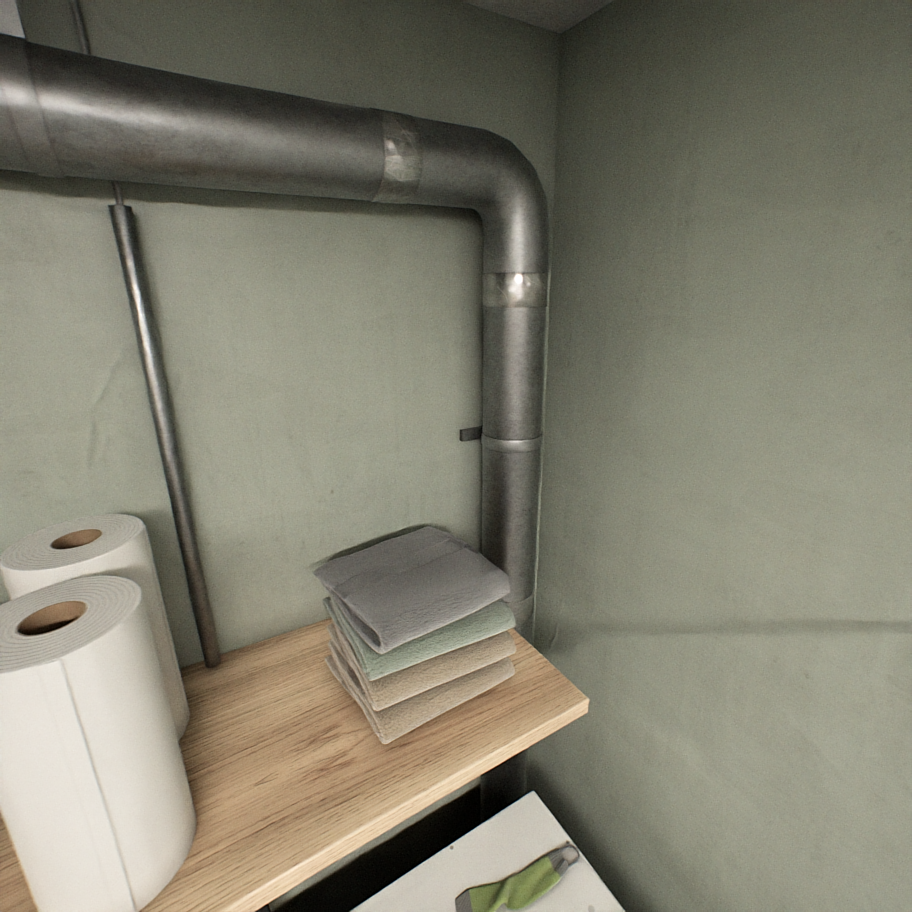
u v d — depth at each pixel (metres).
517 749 0.619
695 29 0.603
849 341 0.521
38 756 0.373
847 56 0.486
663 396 0.732
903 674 0.532
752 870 0.739
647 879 0.944
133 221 0.545
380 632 0.554
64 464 0.593
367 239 0.709
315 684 0.700
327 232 0.679
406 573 0.654
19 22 0.439
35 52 0.427
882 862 0.585
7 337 0.537
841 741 0.598
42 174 0.474
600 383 0.836
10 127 0.426
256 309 0.658
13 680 0.351
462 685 0.653
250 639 0.778
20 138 0.432
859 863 0.607
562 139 0.814
